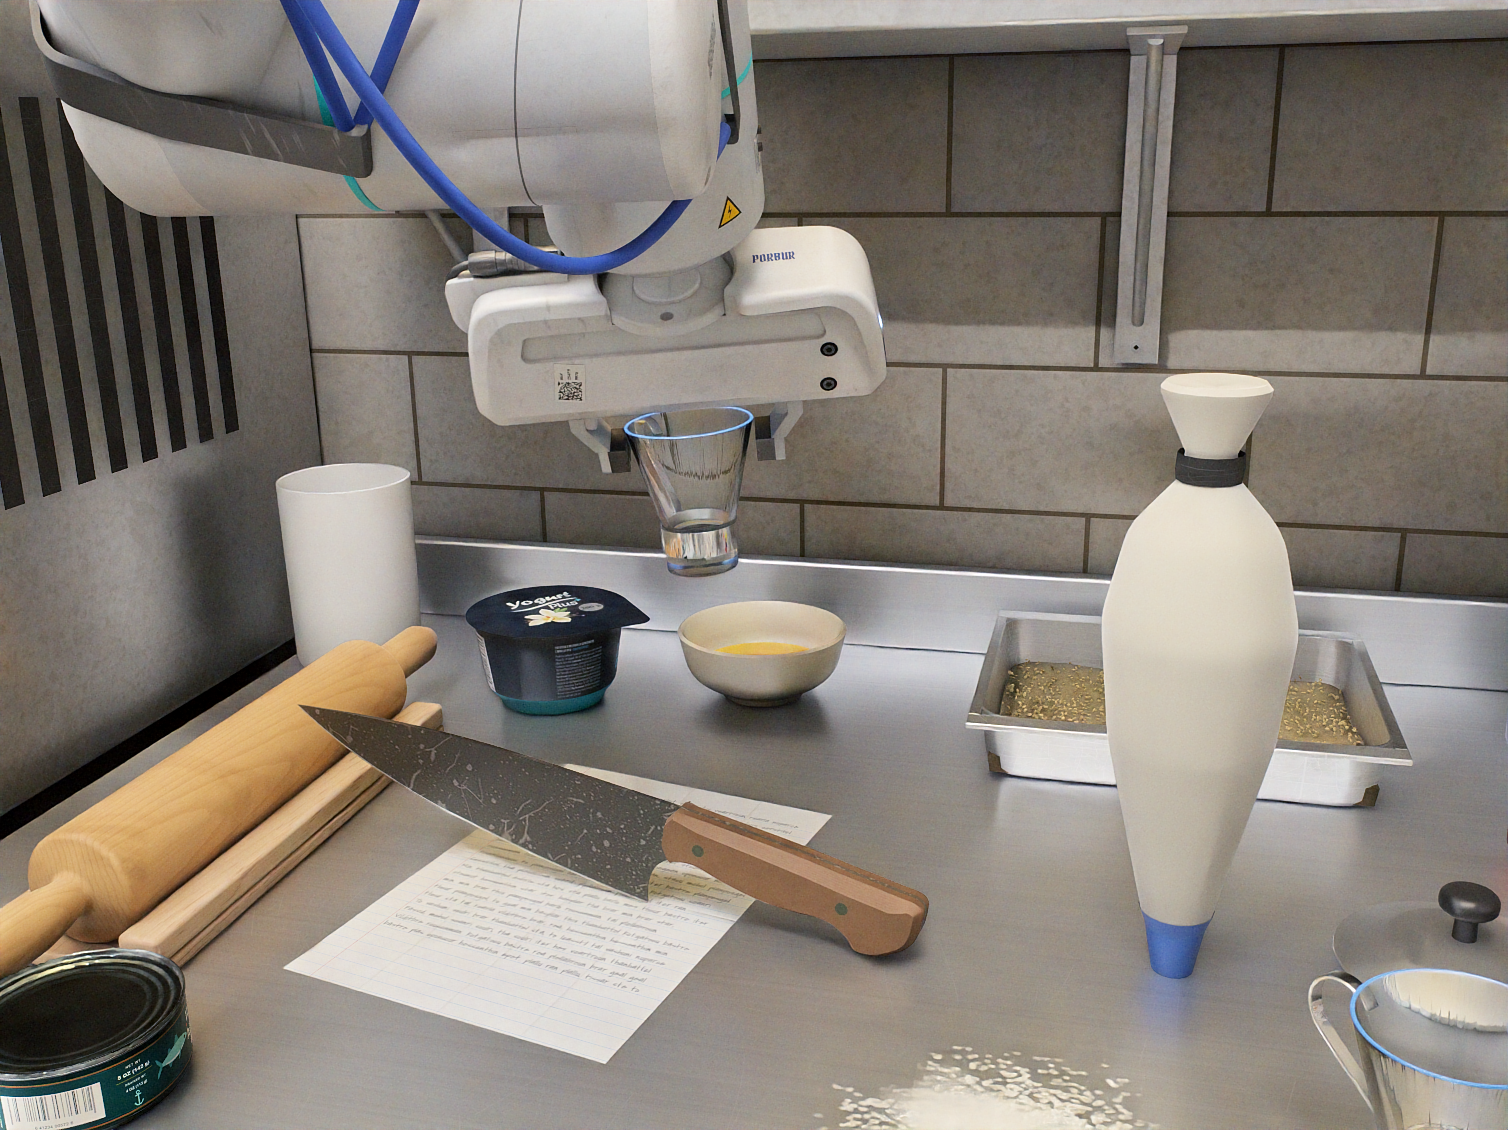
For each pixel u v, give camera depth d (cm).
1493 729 88.0
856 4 67.4
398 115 46.0
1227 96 89.3
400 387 109.4
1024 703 90.0
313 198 49.3
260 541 105.0
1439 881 70.7
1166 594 56.1
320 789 77.7
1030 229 94.5
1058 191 93.4
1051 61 91.3
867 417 100.9
